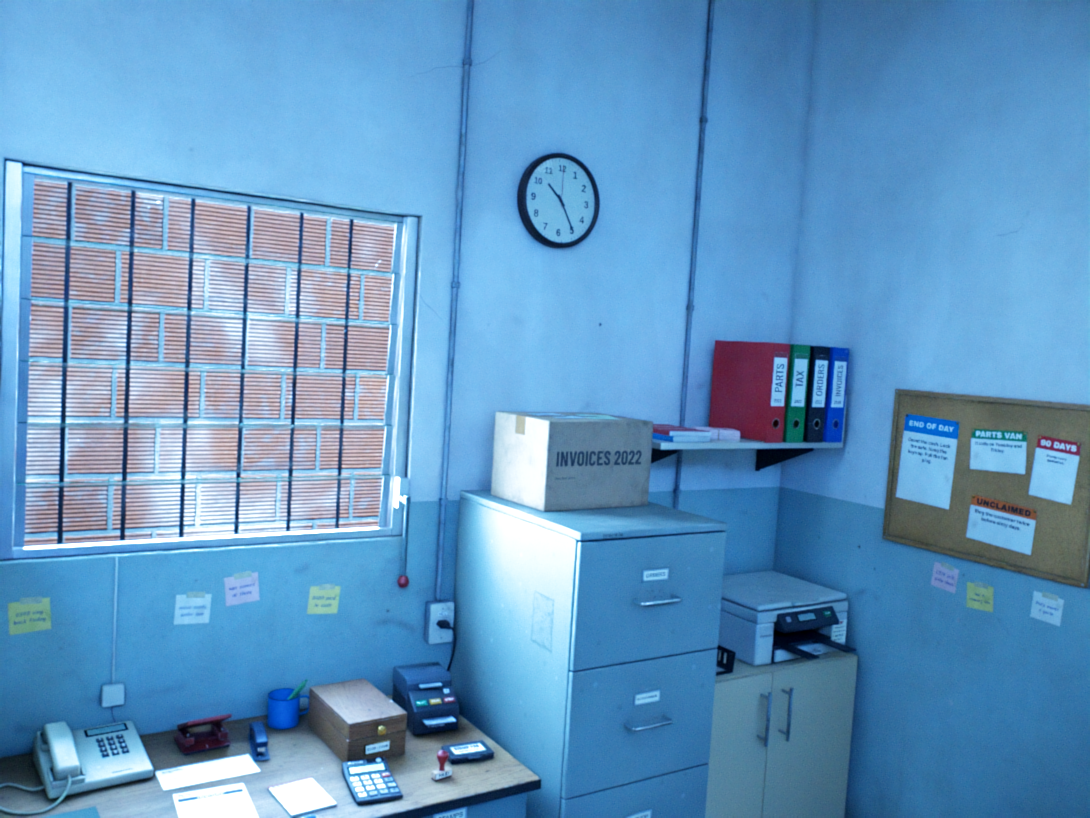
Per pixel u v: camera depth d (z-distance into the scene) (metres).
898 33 3.053
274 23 2.337
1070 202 2.575
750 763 2.887
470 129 2.652
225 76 2.286
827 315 3.280
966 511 2.811
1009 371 2.715
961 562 2.833
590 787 2.287
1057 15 2.614
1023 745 2.662
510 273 2.763
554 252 2.839
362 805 2.023
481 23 2.642
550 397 2.878
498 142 2.704
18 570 2.139
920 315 2.967
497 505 2.537
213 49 2.265
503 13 2.676
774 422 3.036
